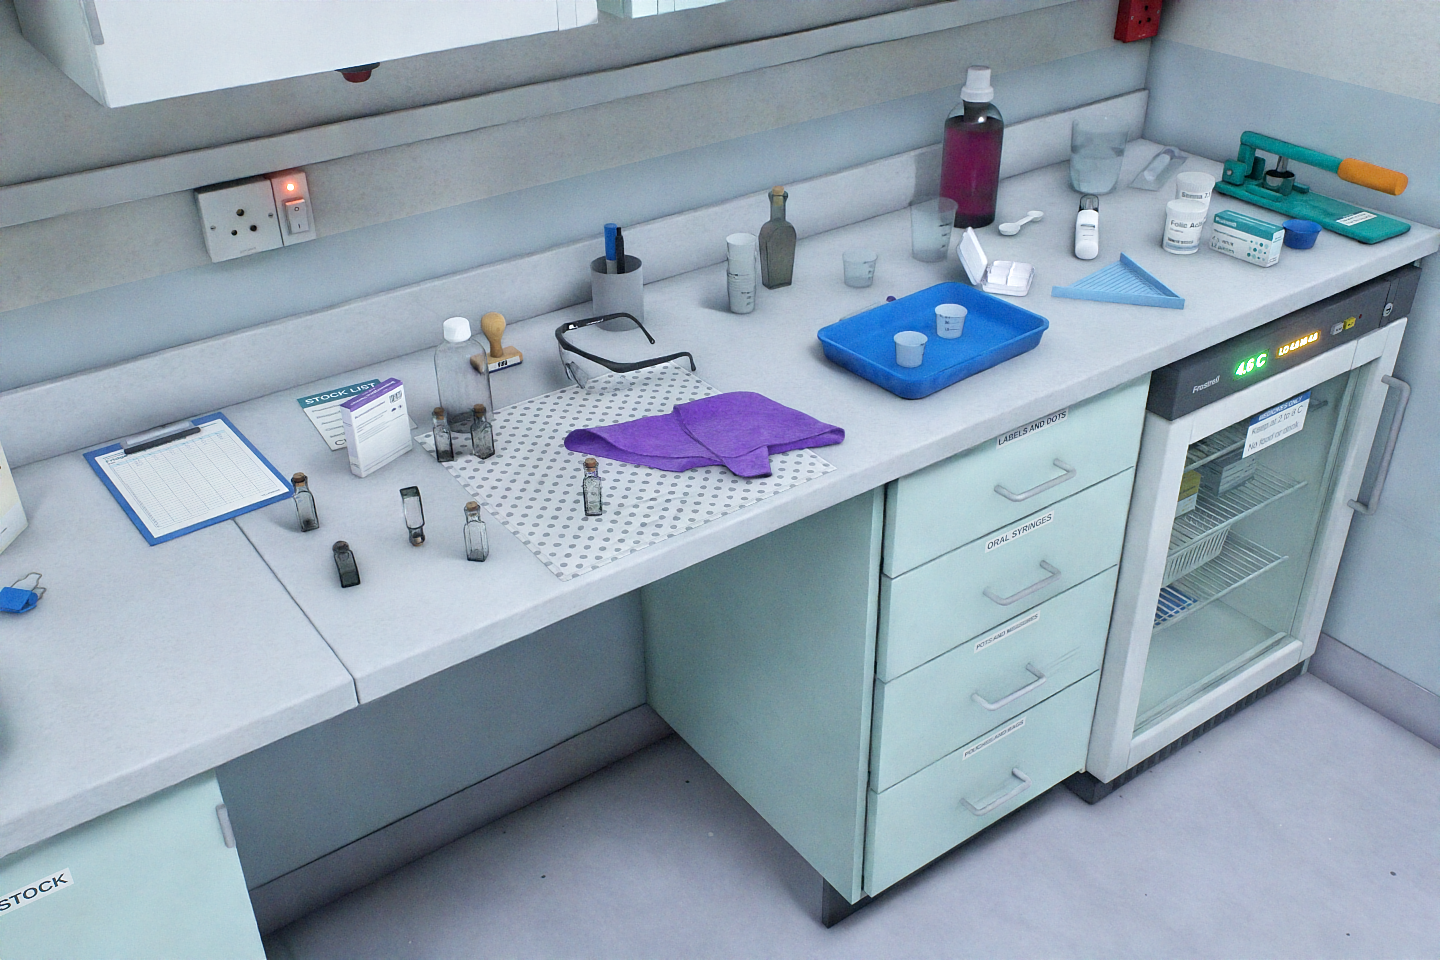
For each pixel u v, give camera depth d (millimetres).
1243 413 2007
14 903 1167
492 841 2276
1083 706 2146
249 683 1246
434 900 2172
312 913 2154
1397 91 2124
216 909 1298
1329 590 2460
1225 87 2365
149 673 1261
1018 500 1731
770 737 2068
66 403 1577
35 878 1168
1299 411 2130
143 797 1197
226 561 1412
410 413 1676
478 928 2124
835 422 1642
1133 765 2294
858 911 2141
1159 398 1903
